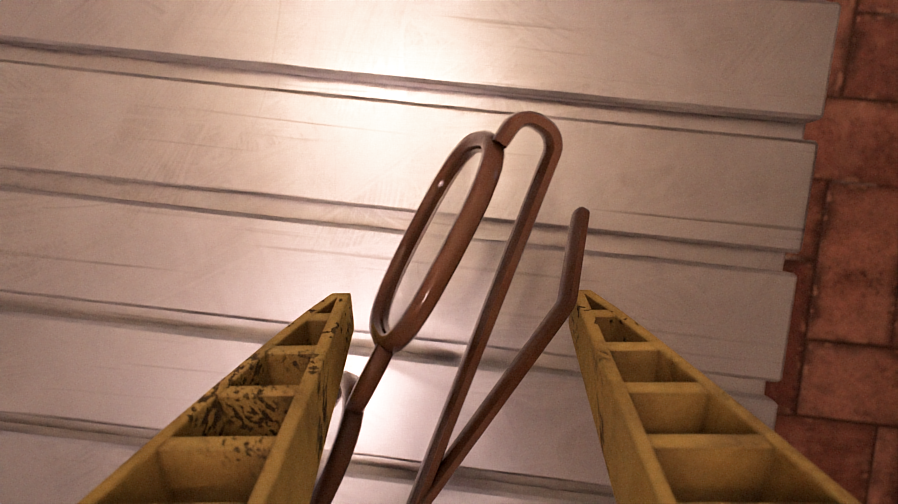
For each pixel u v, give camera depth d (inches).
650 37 9.42
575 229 5.86
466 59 9.59
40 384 10.37
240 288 10.06
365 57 9.68
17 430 10.59
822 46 9.30
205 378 10.21
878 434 41.51
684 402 4.32
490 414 5.42
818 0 9.70
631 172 9.59
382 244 9.88
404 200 9.81
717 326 9.69
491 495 10.09
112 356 10.26
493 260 9.80
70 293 10.22
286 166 9.87
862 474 41.73
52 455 10.45
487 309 5.23
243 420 4.49
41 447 10.45
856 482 41.79
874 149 40.16
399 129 9.73
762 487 3.88
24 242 10.20
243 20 9.74
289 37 9.72
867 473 41.72
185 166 9.96
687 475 3.85
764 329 9.66
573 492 10.41
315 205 10.37
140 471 3.76
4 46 10.45
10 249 10.22
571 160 9.62
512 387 5.42
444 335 9.94
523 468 10.03
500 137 4.90
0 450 10.49
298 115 9.80
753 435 3.83
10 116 10.05
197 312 10.16
